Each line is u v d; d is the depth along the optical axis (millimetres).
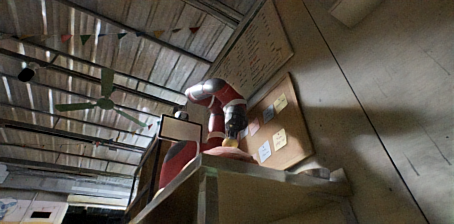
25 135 4187
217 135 1206
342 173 643
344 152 673
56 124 3593
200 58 2816
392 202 528
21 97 3336
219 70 1872
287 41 1100
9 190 5326
